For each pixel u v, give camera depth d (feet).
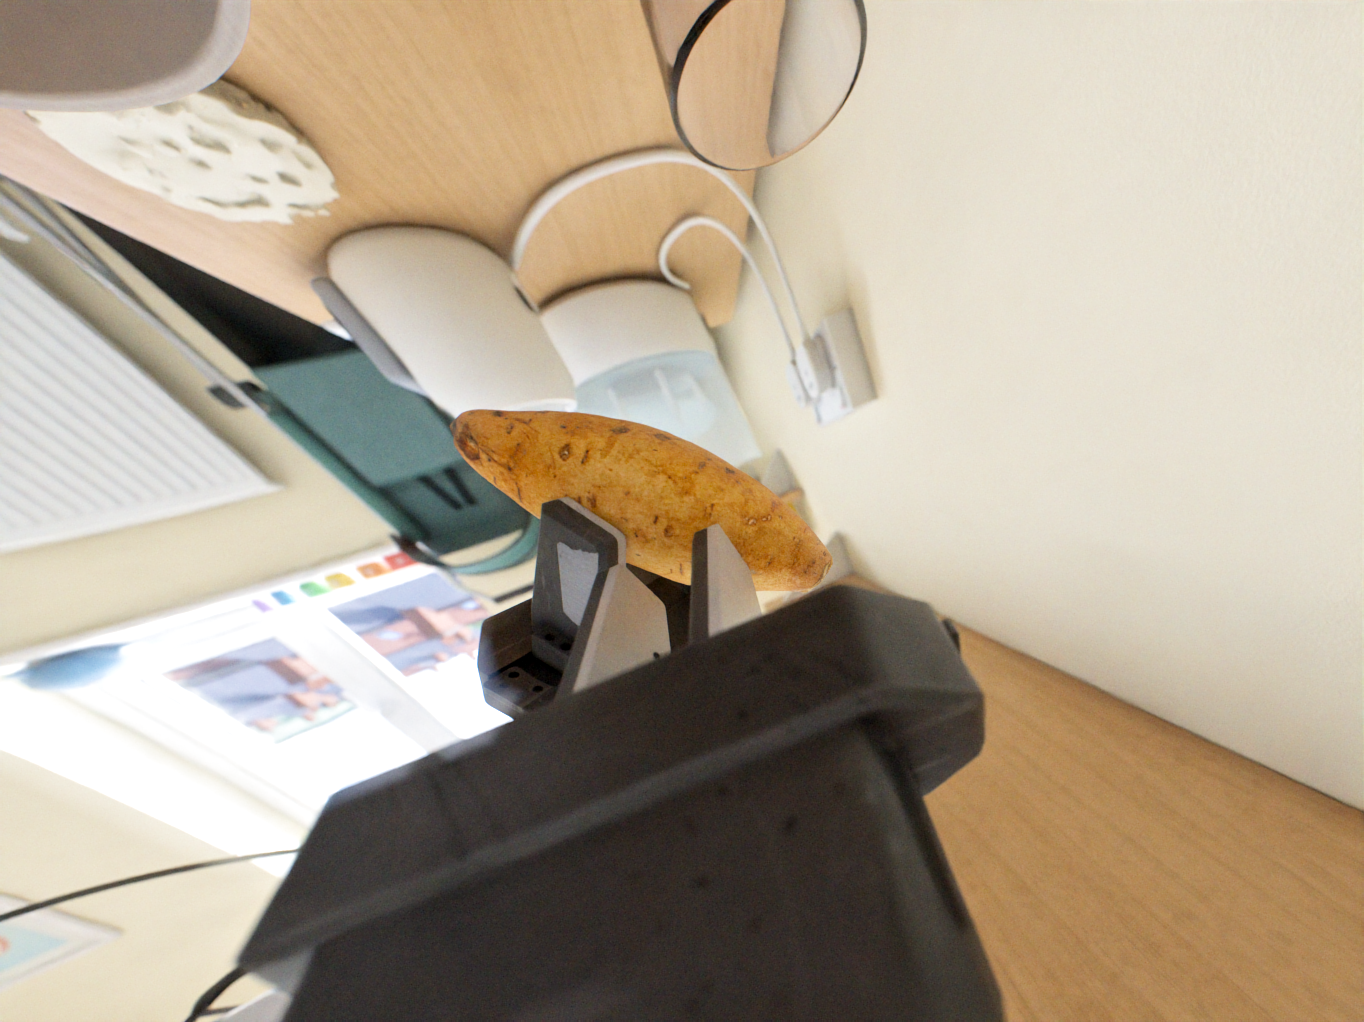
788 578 0.483
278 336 3.685
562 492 0.397
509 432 0.391
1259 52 0.483
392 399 3.685
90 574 4.059
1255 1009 0.576
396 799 0.211
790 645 0.205
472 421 0.390
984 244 0.865
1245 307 0.567
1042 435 0.949
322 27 0.793
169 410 3.722
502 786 0.199
